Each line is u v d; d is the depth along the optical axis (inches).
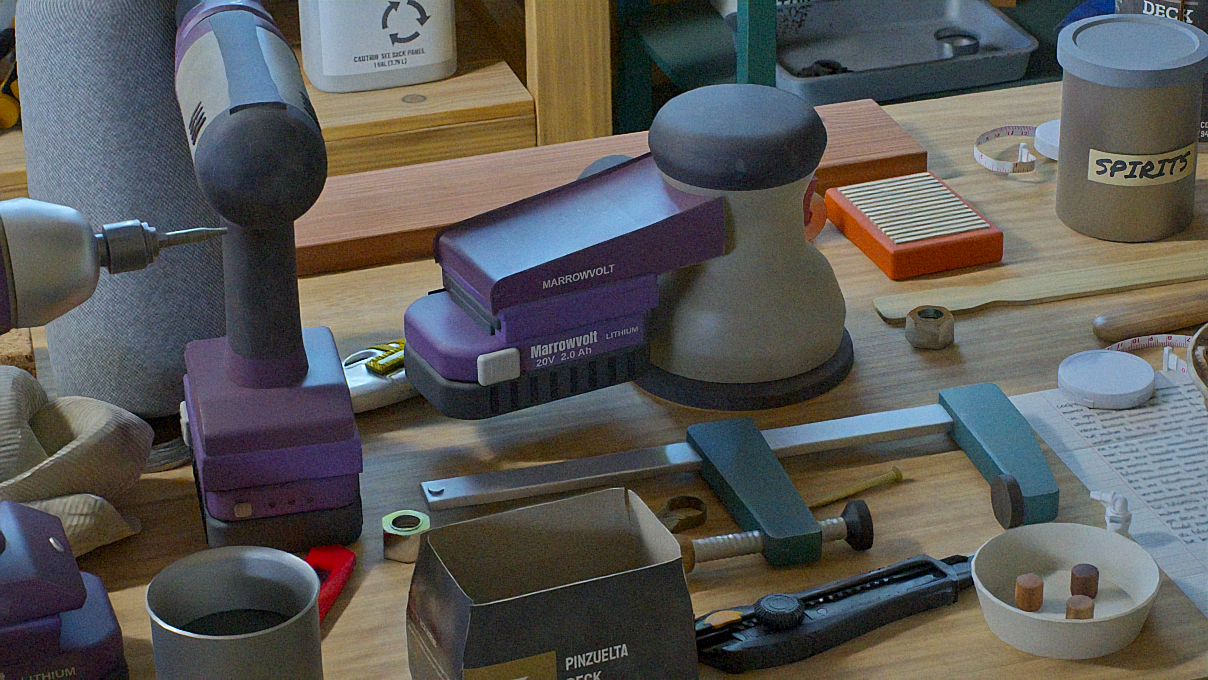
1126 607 52.90
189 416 56.19
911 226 65.84
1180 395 60.24
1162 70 64.60
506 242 58.46
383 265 66.41
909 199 67.09
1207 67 65.42
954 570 53.80
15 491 54.21
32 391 56.06
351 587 54.30
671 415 59.92
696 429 57.74
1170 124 65.48
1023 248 66.57
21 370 56.23
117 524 54.72
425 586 49.53
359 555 55.30
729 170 58.19
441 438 59.25
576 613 48.54
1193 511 56.12
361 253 66.21
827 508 56.51
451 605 48.52
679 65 135.75
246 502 54.56
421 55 130.31
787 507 55.01
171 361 58.08
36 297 47.05
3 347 60.67
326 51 129.20
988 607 52.13
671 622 49.35
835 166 69.06
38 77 57.19
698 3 142.81
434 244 59.07
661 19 141.00
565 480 56.51
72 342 58.38
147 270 57.57
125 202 57.24
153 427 59.88
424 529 54.94
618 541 51.72
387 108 128.70
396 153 128.45
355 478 55.15
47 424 56.12
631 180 59.97
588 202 59.49
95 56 56.66
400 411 60.29
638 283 58.27
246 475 54.33
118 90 56.81
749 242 59.40
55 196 57.63
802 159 58.60
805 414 59.85
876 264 65.80
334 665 52.01
